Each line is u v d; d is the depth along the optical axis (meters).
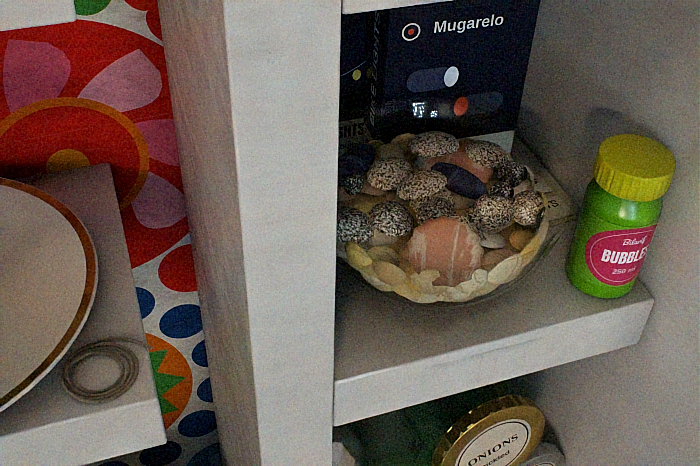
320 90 0.379
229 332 0.589
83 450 0.521
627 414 0.674
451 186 0.572
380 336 0.561
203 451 1.004
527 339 0.573
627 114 0.594
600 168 0.537
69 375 0.524
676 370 0.598
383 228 0.540
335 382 0.532
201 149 0.524
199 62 0.446
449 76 0.626
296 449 0.565
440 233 0.512
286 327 0.478
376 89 0.633
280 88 0.371
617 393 0.682
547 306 0.588
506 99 0.658
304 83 0.373
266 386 0.508
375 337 0.561
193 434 0.975
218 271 0.577
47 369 0.501
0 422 0.496
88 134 0.669
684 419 0.601
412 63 0.608
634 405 0.661
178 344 0.866
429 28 0.593
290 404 0.529
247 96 0.368
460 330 0.568
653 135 0.570
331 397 0.539
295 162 0.401
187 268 0.800
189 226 0.754
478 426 0.694
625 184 0.526
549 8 0.664
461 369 0.570
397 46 0.594
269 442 0.548
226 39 0.347
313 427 0.554
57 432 0.501
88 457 0.527
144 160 0.703
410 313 0.578
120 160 0.695
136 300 0.575
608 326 0.598
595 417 0.725
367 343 0.556
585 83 0.637
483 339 0.562
